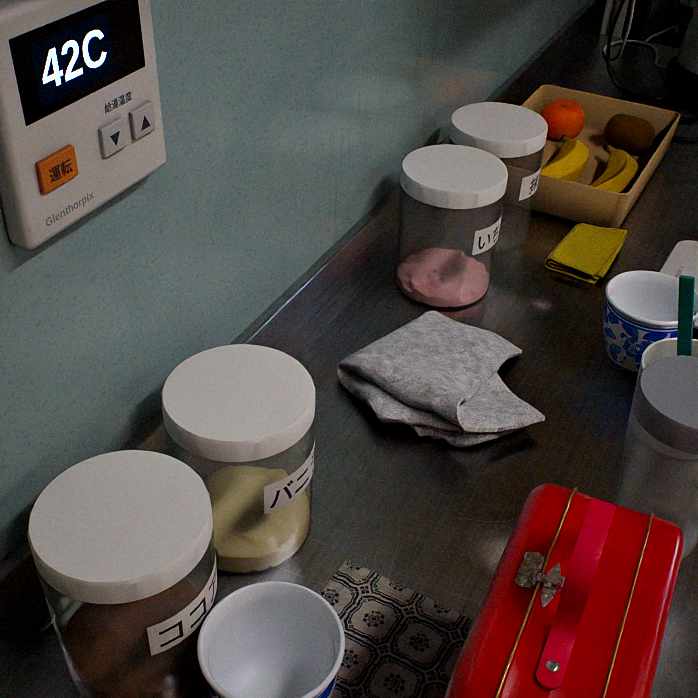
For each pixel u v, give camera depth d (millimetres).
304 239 858
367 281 1007
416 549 718
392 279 1020
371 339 931
